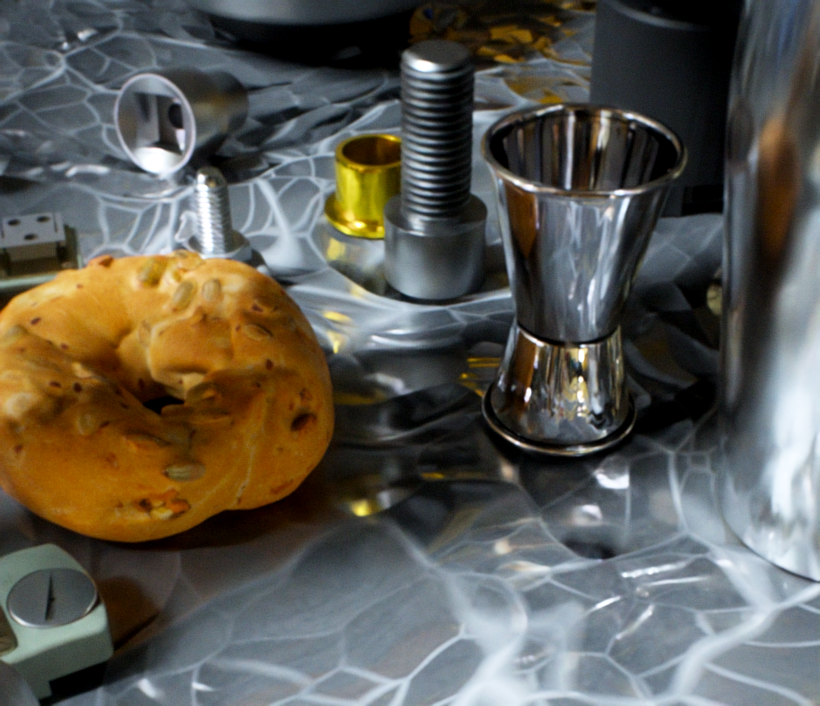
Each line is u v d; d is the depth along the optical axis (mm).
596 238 299
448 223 385
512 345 336
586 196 288
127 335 342
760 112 245
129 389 341
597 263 305
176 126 448
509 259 316
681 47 394
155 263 345
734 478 306
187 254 351
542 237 301
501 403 343
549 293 313
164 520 305
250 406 313
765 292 264
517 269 315
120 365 340
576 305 315
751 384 283
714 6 398
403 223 386
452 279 391
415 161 375
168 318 343
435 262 387
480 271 397
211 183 372
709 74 398
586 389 332
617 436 343
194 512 309
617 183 326
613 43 408
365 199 415
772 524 302
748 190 256
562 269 307
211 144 441
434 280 391
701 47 393
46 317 332
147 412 307
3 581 285
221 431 309
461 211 386
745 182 257
